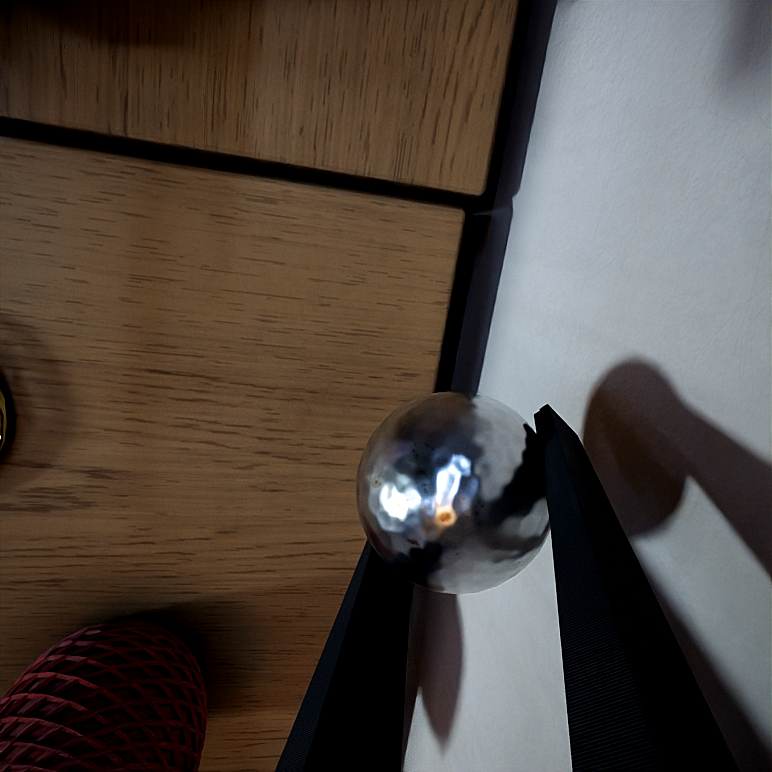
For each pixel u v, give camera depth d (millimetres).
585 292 164
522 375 201
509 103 239
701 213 120
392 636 113
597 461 150
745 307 106
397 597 120
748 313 105
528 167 213
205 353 212
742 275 107
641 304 137
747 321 105
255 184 197
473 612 226
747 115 110
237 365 215
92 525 224
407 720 304
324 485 238
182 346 209
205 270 203
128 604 237
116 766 180
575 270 171
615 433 143
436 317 224
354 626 109
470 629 227
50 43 174
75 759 176
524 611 183
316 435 230
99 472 218
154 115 185
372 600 114
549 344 183
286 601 252
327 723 92
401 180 207
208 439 222
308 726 92
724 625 104
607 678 60
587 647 65
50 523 220
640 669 61
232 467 227
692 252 121
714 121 119
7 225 187
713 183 117
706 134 121
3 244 188
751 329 104
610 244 153
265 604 250
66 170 185
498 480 100
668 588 119
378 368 226
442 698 252
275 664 261
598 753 55
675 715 60
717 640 105
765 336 101
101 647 210
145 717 195
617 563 81
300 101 192
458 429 104
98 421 212
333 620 260
